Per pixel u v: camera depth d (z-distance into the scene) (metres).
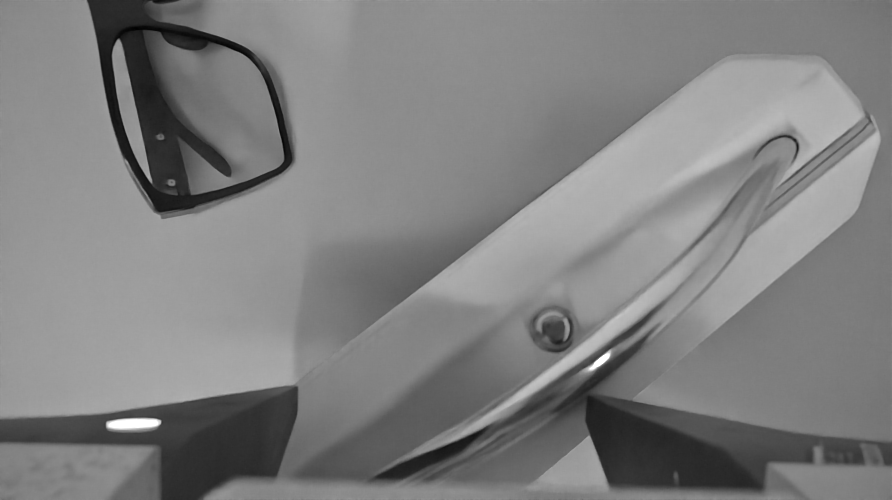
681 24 0.257
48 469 0.051
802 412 0.239
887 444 0.072
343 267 0.236
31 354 0.225
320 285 0.234
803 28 0.260
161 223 0.234
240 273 0.233
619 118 0.250
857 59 0.259
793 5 0.261
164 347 0.228
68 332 0.227
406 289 0.236
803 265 0.246
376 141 0.243
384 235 0.238
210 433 0.069
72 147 0.236
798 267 0.246
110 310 0.229
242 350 0.230
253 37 0.245
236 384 0.228
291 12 0.248
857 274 0.247
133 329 0.228
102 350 0.227
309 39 0.247
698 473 0.071
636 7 0.257
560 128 0.248
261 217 0.236
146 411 0.078
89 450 0.054
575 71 0.251
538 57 0.251
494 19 0.252
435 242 0.239
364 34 0.248
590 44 0.253
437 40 0.250
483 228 0.241
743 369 0.239
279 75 0.244
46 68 0.239
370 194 0.240
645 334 0.078
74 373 0.225
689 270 0.082
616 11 0.256
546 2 0.255
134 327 0.228
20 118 0.236
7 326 0.226
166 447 0.060
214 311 0.231
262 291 0.233
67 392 0.224
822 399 0.240
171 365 0.227
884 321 0.245
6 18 0.241
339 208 0.239
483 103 0.247
